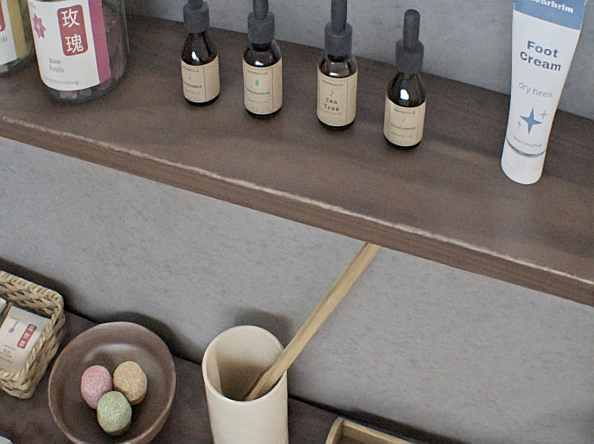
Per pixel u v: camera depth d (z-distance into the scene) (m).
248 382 0.920
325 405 0.983
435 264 0.766
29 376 0.945
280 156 0.558
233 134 0.578
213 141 0.572
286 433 0.883
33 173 0.948
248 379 0.916
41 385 0.980
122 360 0.987
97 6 0.570
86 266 1.018
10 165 0.960
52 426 0.932
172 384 0.913
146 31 0.700
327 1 0.641
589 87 0.582
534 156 0.519
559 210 0.514
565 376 0.784
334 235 0.799
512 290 0.744
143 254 0.948
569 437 0.839
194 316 0.981
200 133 0.580
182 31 0.697
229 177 0.542
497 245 0.489
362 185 0.534
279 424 0.842
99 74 0.604
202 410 0.959
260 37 0.550
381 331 0.856
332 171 0.545
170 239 0.909
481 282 0.755
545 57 0.478
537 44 0.477
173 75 0.641
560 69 0.479
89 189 0.918
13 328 1.018
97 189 0.911
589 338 0.738
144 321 1.037
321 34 0.663
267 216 0.821
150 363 0.979
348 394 0.949
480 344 0.807
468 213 0.512
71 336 1.044
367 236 0.521
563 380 0.788
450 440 0.927
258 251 0.859
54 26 0.566
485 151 0.562
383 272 0.802
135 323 0.983
